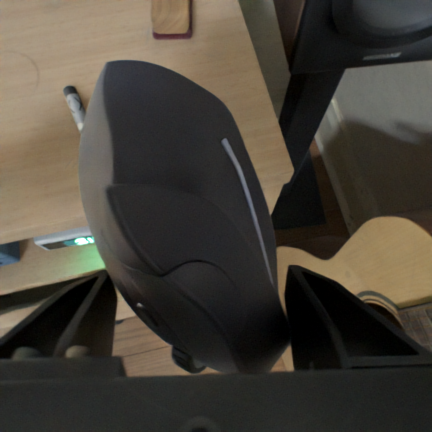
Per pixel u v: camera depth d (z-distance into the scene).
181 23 0.299
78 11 0.332
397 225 0.443
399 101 0.732
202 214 0.085
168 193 0.079
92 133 0.120
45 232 0.281
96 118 0.120
